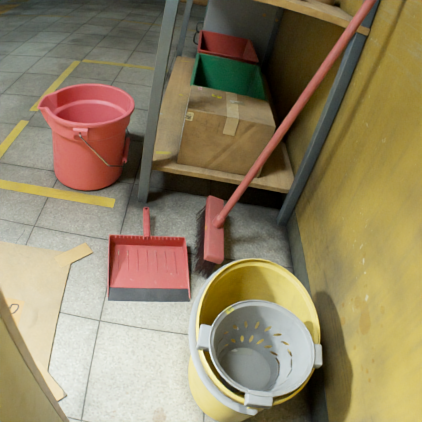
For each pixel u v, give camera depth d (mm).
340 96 1029
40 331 881
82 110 1360
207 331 693
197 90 1272
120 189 1363
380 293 709
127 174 1435
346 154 982
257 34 2073
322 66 804
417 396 500
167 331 984
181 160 1288
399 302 635
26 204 1203
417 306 576
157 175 1468
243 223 1368
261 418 839
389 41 774
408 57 690
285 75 1729
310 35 1403
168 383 869
